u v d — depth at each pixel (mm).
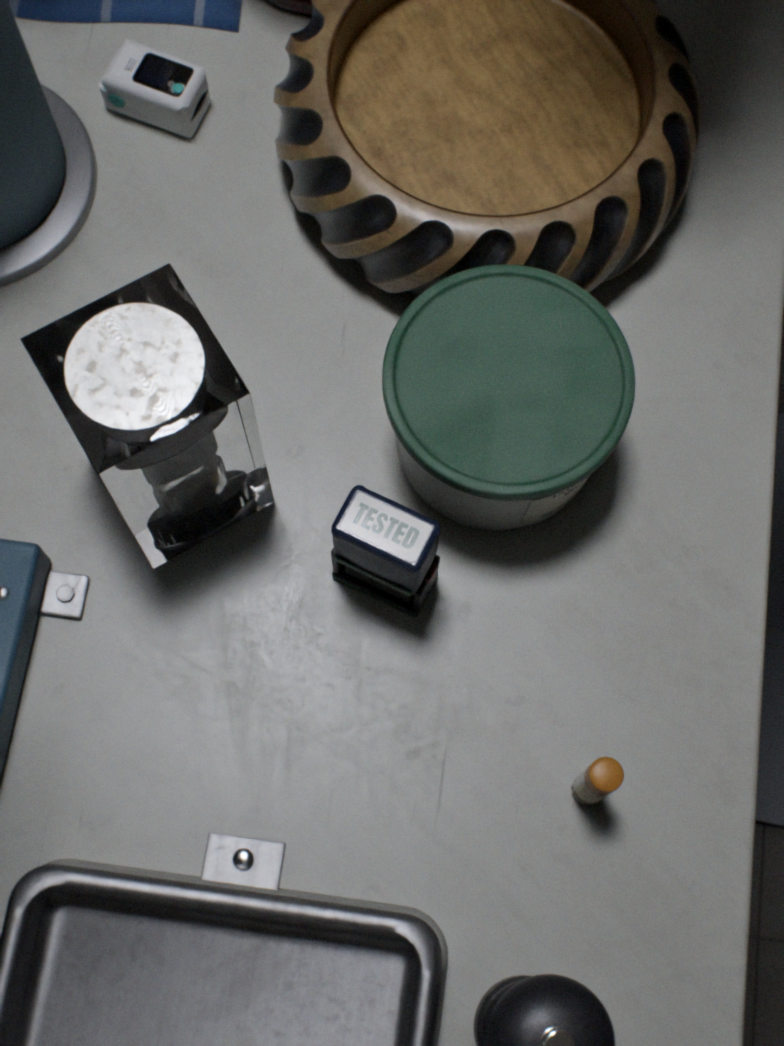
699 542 733
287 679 704
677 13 842
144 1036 644
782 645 1630
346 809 684
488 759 694
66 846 675
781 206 800
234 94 815
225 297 772
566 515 736
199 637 710
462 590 721
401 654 710
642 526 735
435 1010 625
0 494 732
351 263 781
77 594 710
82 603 709
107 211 788
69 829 677
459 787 689
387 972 656
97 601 714
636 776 693
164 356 595
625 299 778
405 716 699
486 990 658
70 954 654
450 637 713
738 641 717
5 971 622
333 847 678
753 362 768
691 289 782
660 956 665
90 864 669
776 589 1652
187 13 831
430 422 661
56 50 821
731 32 838
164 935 658
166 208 789
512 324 679
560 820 685
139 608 714
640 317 775
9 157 706
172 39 826
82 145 791
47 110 741
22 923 630
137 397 588
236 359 760
